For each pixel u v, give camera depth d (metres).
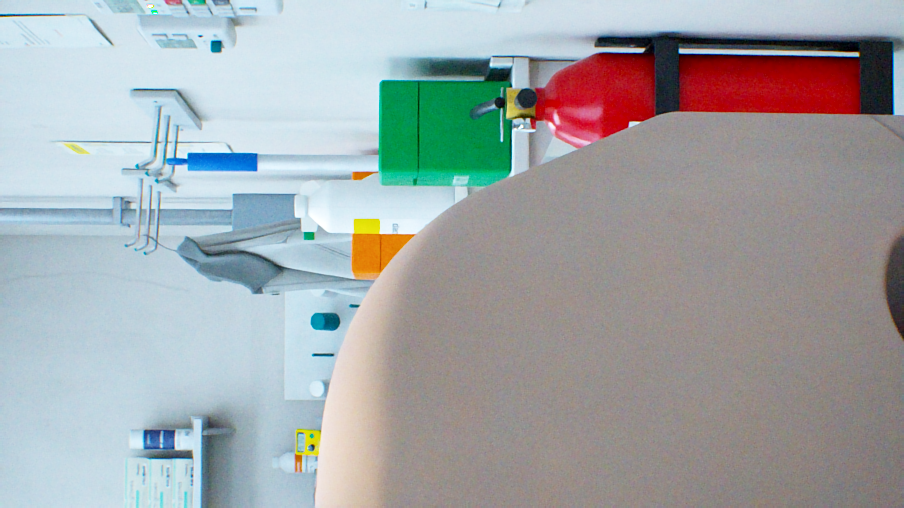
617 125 2.155
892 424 0.081
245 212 4.387
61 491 5.989
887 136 0.132
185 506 5.840
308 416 6.019
